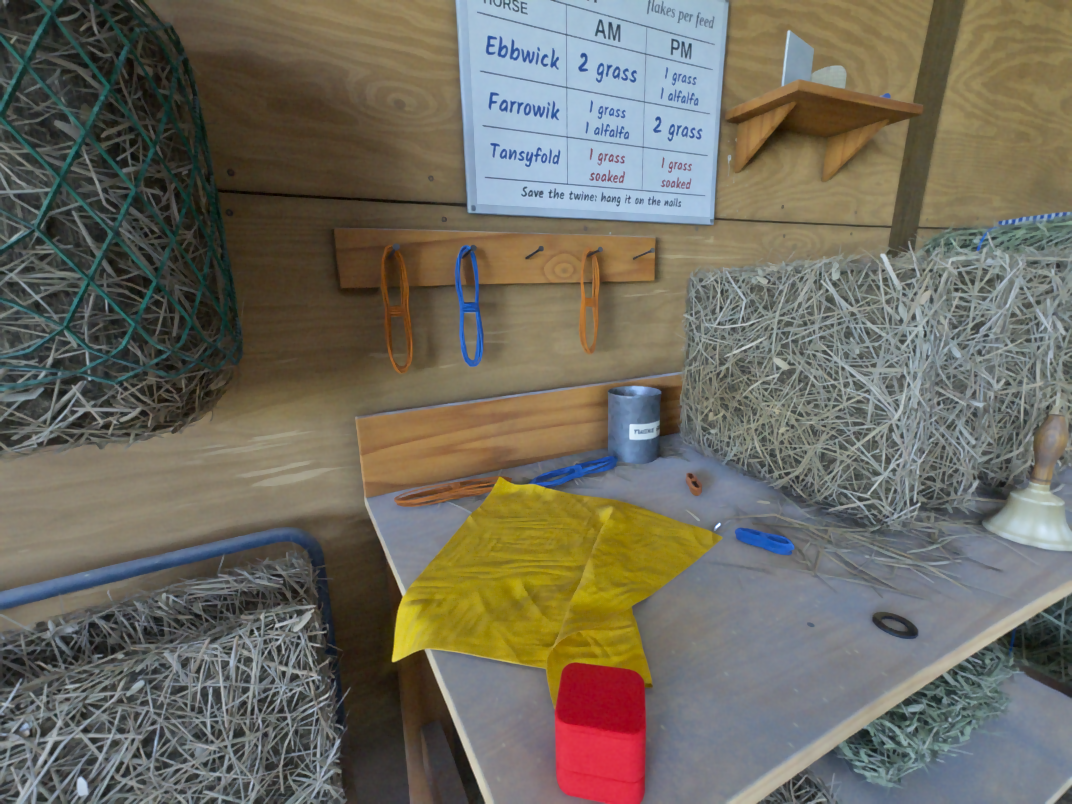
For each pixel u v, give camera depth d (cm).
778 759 34.9
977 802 75.2
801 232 123.9
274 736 56.0
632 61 90.9
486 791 33.5
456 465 87.4
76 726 47.9
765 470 80.8
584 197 91.7
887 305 60.2
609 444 96.4
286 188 70.6
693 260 109.1
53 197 40.1
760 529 66.9
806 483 73.4
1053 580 55.2
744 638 46.5
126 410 46.9
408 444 82.5
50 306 42.1
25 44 39.3
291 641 55.3
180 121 50.3
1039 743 84.5
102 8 42.1
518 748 36.0
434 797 83.8
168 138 47.8
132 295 44.8
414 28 74.4
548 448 95.9
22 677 54.8
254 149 68.0
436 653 45.7
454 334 86.6
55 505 65.8
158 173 46.7
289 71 68.2
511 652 45.0
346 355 78.8
